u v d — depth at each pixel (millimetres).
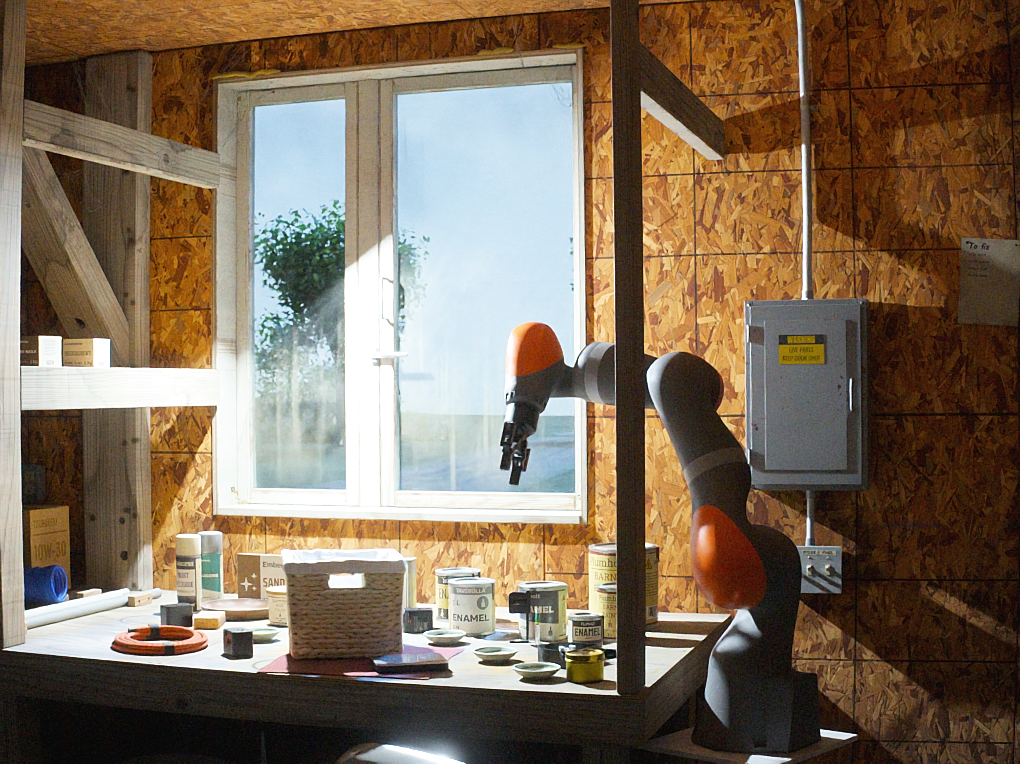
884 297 3674
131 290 4266
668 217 3847
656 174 3857
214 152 4250
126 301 4271
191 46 4278
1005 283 3579
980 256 3599
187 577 3817
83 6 3769
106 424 4288
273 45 4202
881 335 3676
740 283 3787
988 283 3592
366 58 4112
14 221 3311
